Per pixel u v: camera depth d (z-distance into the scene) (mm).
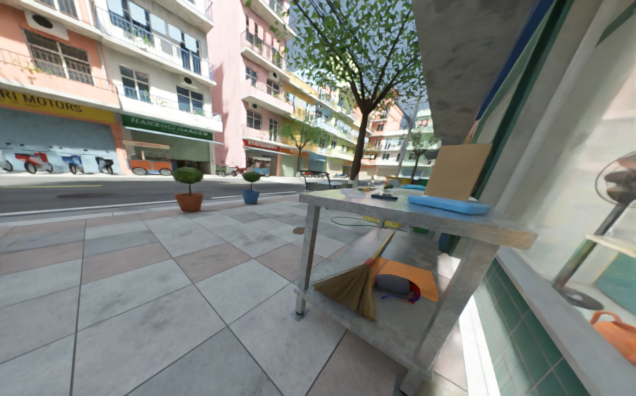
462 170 527
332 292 652
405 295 748
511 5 1857
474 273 358
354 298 644
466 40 2356
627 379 326
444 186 565
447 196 563
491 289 827
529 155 1095
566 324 448
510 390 507
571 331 427
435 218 362
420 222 381
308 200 578
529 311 549
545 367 432
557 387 388
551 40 993
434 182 582
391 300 712
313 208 603
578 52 926
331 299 695
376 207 437
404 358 487
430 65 2922
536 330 498
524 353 508
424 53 2652
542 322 468
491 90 2747
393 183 1250
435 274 929
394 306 680
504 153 1188
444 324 412
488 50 2507
